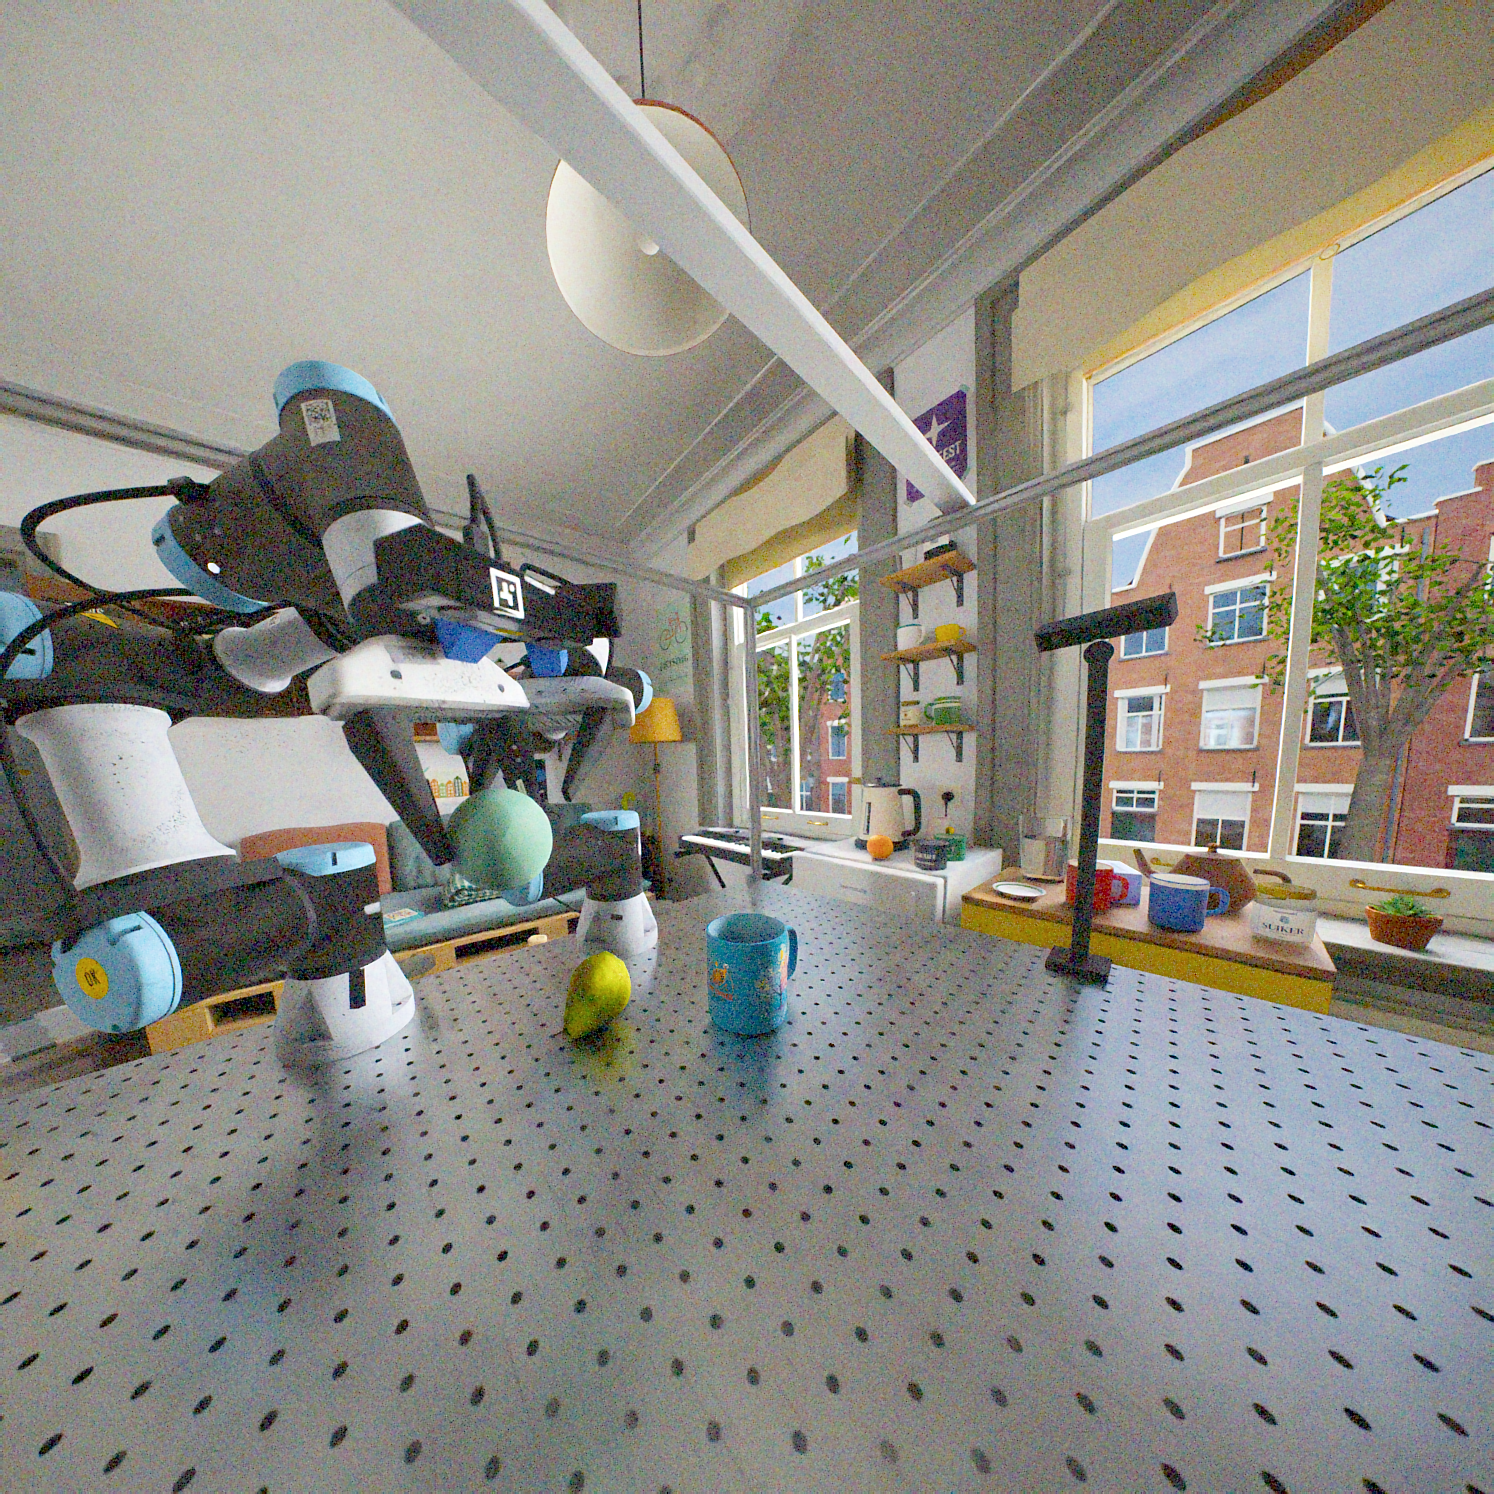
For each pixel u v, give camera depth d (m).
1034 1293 0.195
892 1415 0.159
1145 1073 0.328
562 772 2.878
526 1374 0.175
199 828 0.317
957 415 1.317
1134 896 0.883
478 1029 0.437
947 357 1.318
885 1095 0.329
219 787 1.873
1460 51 0.575
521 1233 0.236
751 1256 0.220
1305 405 0.886
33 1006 1.996
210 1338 0.186
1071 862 0.923
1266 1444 0.143
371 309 1.268
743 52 0.796
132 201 0.966
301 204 1.004
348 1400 0.167
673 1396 0.168
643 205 0.236
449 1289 0.208
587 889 0.624
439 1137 0.303
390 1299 0.203
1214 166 0.777
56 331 1.240
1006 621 1.265
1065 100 0.876
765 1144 0.291
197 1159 0.282
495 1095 0.345
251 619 1.892
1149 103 0.865
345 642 0.350
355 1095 0.344
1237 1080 0.312
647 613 3.022
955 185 1.025
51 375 1.376
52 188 0.929
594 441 1.910
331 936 0.393
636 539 2.820
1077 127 0.917
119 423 0.349
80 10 0.704
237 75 0.795
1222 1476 0.137
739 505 2.089
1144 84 0.844
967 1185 0.251
